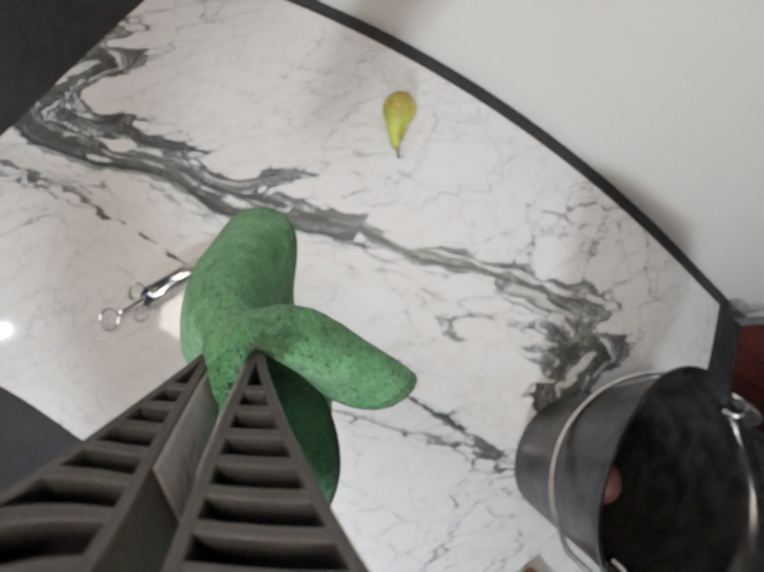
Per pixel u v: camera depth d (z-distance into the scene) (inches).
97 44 22.27
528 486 21.33
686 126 20.72
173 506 2.47
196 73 23.59
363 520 21.14
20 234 19.18
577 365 25.98
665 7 15.91
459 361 24.11
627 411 15.50
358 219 24.26
